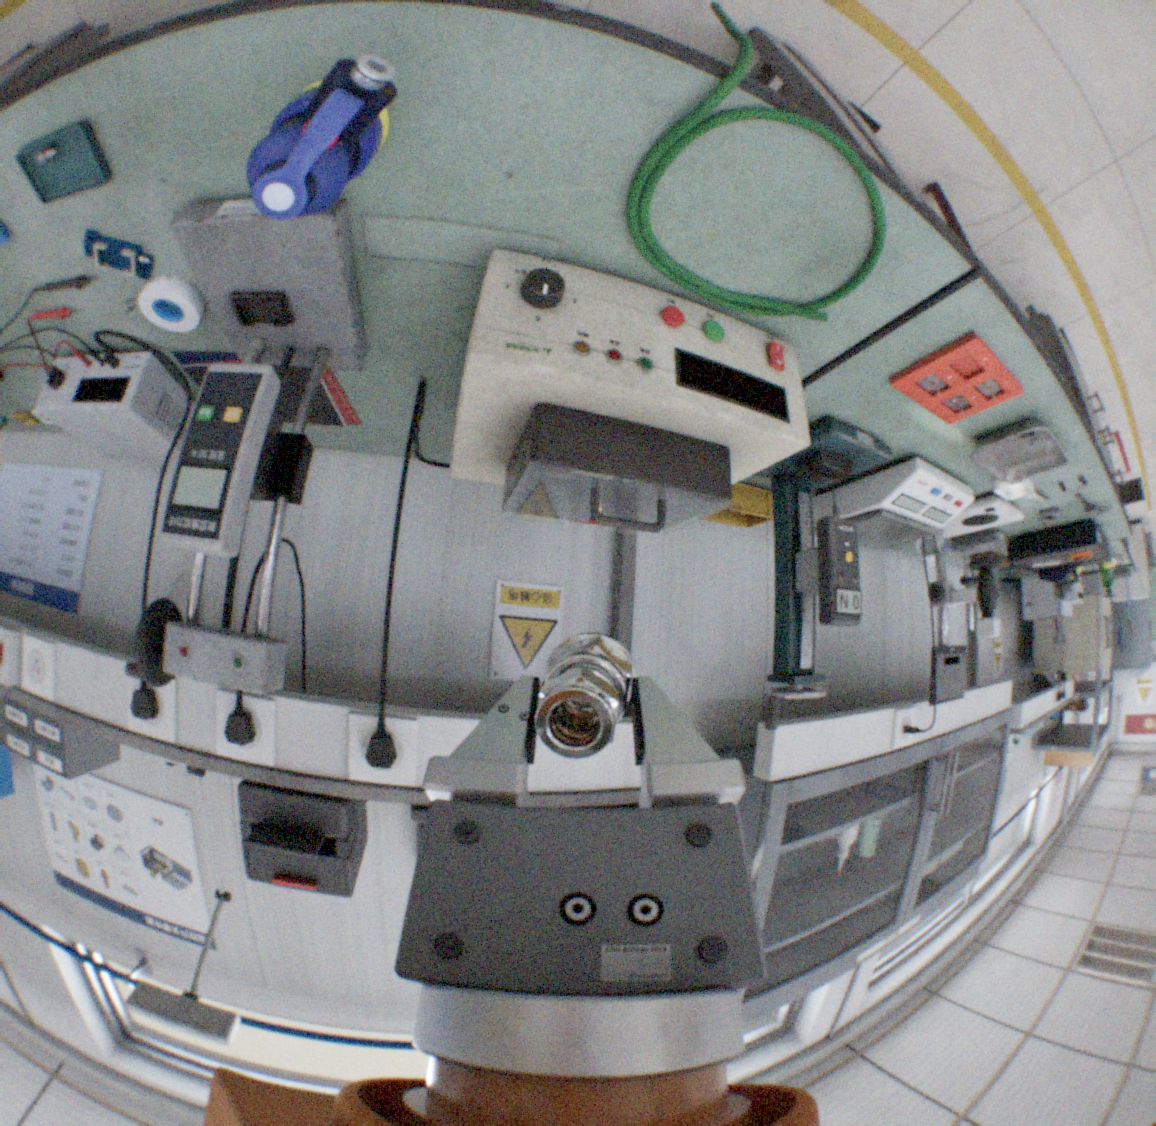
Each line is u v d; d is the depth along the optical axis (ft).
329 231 0.793
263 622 1.111
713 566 3.136
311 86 0.445
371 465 2.538
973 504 2.212
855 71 1.339
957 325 0.966
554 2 1.261
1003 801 4.451
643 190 0.792
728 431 1.180
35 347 0.867
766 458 1.320
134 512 1.970
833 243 0.846
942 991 3.071
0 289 0.476
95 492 1.846
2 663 0.852
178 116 0.378
